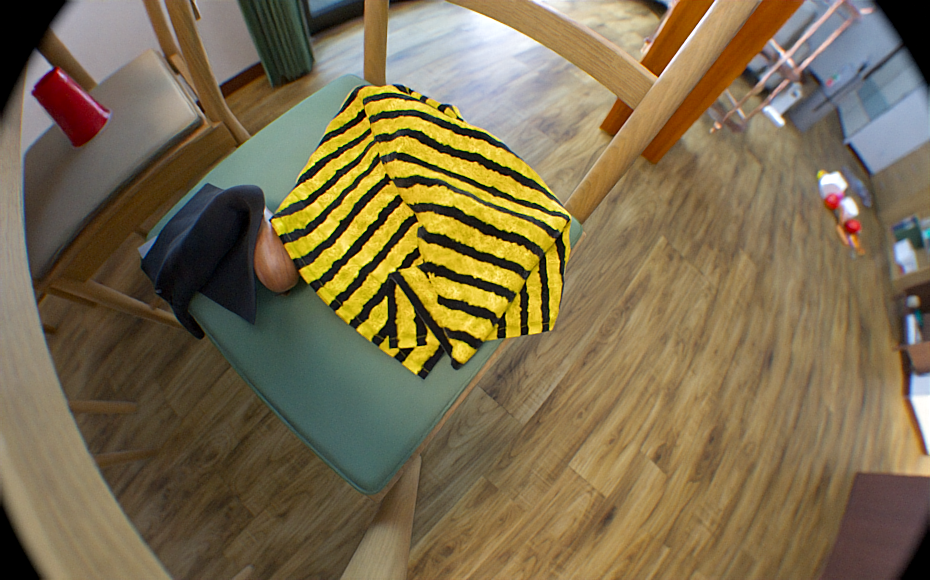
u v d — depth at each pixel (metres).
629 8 1.510
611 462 0.695
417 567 0.571
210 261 0.245
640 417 0.736
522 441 0.683
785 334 0.904
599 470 0.685
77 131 0.248
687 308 0.850
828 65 2.106
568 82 1.072
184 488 0.527
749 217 1.038
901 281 1.232
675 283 0.867
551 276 0.308
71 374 0.522
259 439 0.598
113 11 0.348
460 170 0.275
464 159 0.274
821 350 0.927
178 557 0.470
